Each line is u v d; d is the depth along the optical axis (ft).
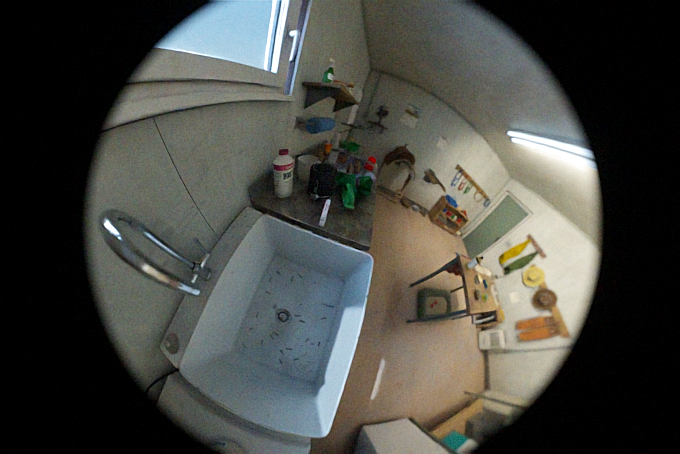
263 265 1.892
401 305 3.940
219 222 1.077
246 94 0.521
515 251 2.692
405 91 3.504
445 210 7.469
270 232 1.820
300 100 1.397
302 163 1.885
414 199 8.583
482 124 2.273
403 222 7.154
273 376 0.728
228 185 1.058
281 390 0.525
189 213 0.592
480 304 1.595
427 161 6.226
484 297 1.682
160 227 0.295
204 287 0.693
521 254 2.326
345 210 2.016
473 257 6.659
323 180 1.715
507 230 3.768
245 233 1.305
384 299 4.019
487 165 4.117
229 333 0.865
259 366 0.800
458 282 5.221
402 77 2.828
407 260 5.429
